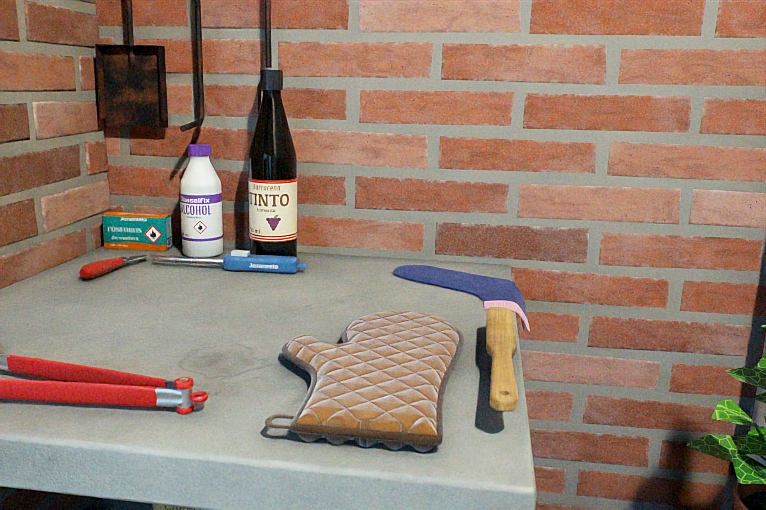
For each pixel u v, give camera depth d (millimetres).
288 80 1152
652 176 1103
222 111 1179
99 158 1201
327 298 960
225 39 1151
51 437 575
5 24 952
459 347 746
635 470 1220
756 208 1091
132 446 565
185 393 616
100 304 910
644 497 1228
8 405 628
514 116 1113
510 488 523
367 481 537
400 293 992
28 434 579
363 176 1170
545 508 1260
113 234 1194
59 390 621
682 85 1067
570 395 1205
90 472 572
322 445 574
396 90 1131
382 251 1196
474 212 1157
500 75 1101
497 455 565
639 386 1184
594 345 1178
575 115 1099
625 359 1177
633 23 1057
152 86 1159
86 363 724
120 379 645
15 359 677
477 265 1155
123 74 1162
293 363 738
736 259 1113
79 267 1082
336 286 1017
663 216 1114
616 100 1085
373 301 952
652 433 1200
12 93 977
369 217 1185
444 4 1089
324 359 683
